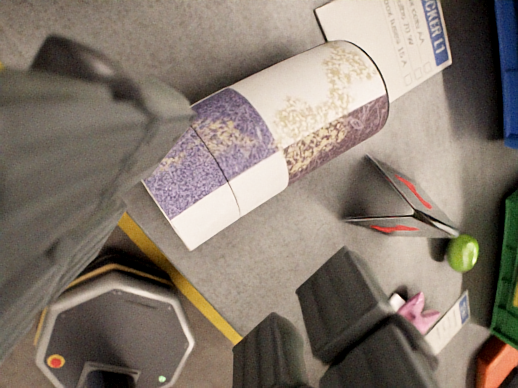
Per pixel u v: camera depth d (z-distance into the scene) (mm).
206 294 288
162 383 1093
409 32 248
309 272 337
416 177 349
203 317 1370
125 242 1049
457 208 420
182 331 1031
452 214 420
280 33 204
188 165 158
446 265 477
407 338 60
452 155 362
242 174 171
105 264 928
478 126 361
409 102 292
